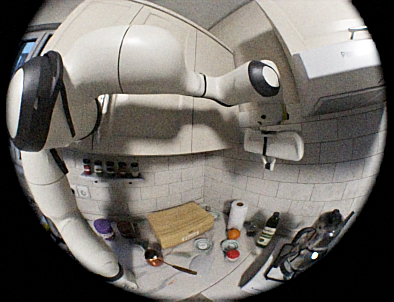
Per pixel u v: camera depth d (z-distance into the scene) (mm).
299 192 272
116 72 94
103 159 415
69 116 67
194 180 762
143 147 303
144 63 101
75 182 256
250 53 629
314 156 272
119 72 95
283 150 207
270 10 217
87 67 74
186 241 303
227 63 670
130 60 93
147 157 583
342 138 160
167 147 353
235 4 666
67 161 258
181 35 456
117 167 458
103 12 202
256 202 440
